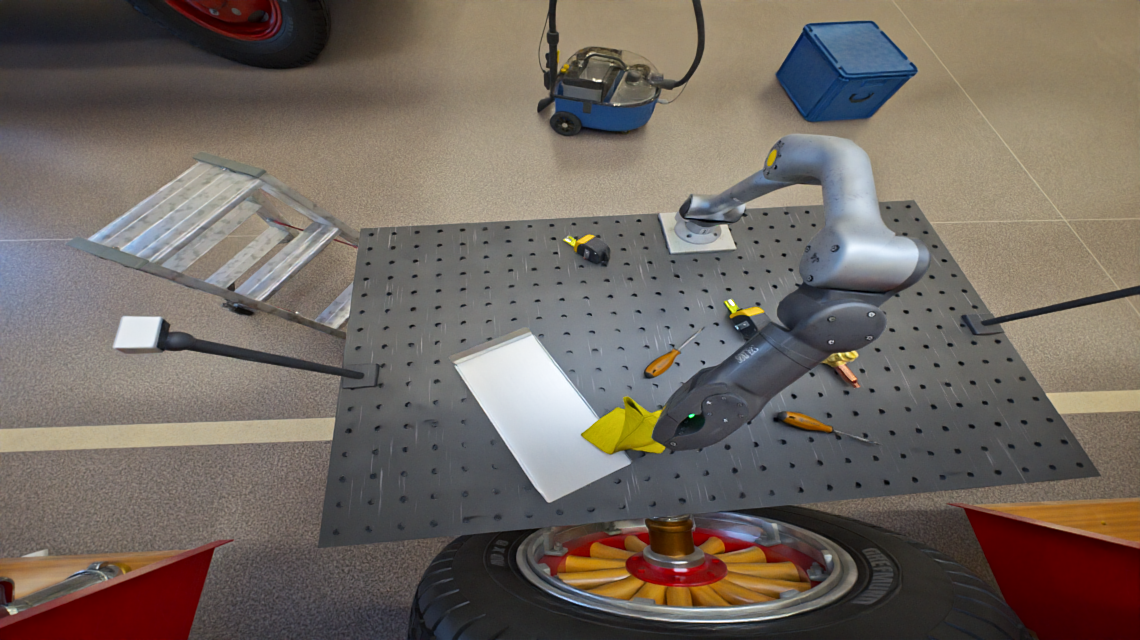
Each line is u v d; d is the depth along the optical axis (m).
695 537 1.032
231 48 2.148
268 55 2.192
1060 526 0.725
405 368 0.754
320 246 1.148
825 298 0.334
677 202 1.904
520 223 0.915
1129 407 1.489
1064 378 1.537
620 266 0.867
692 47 2.479
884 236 0.307
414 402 0.725
